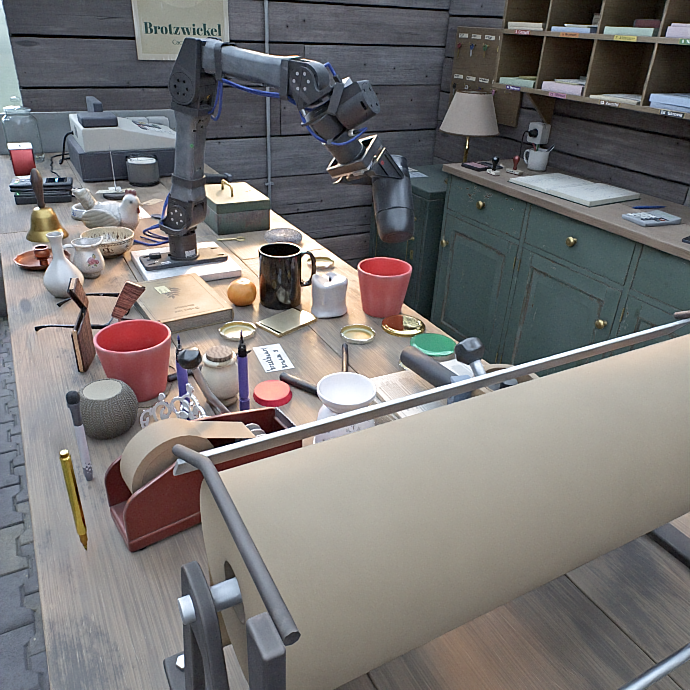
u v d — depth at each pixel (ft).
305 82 3.481
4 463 7.021
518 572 1.299
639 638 1.943
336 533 1.130
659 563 2.221
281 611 0.807
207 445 2.200
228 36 8.615
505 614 1.999
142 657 1.811
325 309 3.874
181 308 3.733
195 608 1.173
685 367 1.684
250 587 1.111
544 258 7.396
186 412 2.679
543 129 8.632
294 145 9.824
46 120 7.660
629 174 7.726
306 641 1.063
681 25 5.973
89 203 5.030
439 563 1.188
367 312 3.955
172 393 3.061
